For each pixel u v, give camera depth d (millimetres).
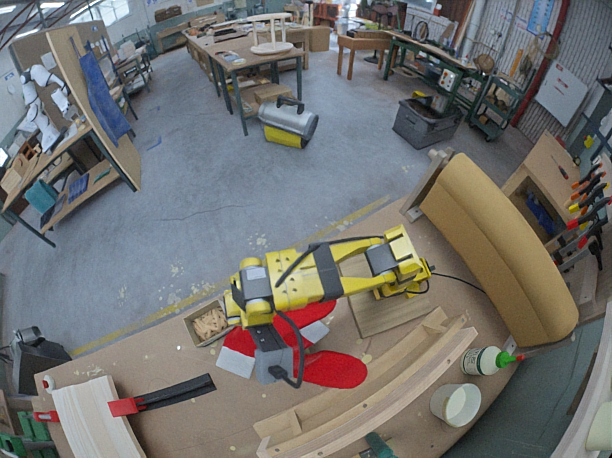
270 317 206
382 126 2079
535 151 689
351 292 200
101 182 1434
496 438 168
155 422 271
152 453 220
